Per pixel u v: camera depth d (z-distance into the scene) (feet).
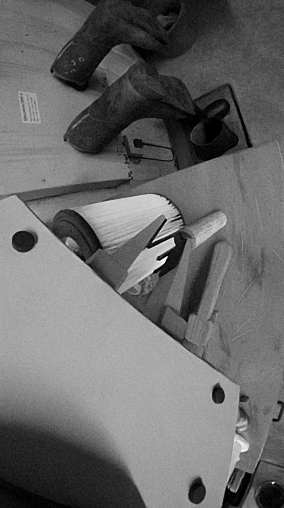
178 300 0.278
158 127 3.066
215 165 0.618
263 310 0.670
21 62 0.996
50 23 1.374
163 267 0.376
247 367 0.802
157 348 0.165
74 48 0.937
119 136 1.878
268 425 0.812
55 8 1.360
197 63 2.504
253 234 0.614
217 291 0.687
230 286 0.740
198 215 0.732
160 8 1.931
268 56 1.805
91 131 1.141
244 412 0.876
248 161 0.541
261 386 0.775
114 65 2.267
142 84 0.772
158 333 0.176
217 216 0.593
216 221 0.565
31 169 1.184
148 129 2.835
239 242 0.658
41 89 1.176
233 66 2.195
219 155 2.944
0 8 0.865
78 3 1.614
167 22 1.996
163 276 0.353
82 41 0.885
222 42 2.079
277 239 0.563
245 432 0.969
